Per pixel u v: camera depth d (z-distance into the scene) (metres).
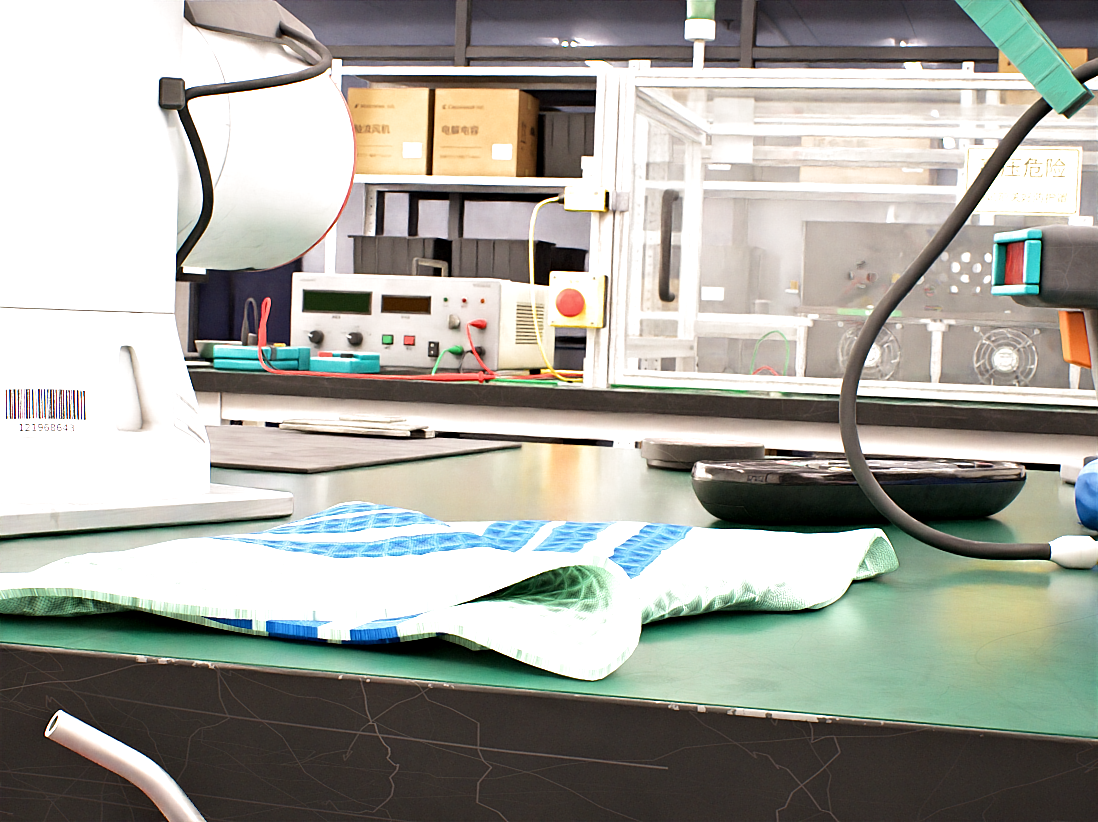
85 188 0.728
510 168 8.185
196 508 0.753
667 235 2.624
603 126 2.683
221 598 0.500
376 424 1.311
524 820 0.441
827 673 0.476
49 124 0.721
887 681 0.468
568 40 10.661
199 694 0.460
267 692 0.455
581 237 10.682
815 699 0.442
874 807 0.420
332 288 3.048
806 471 0.834
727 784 0.428
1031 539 0.824
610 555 0.600
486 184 8.529
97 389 0.727
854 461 0.722
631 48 8.496
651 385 2.681
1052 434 2.502
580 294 2.612
